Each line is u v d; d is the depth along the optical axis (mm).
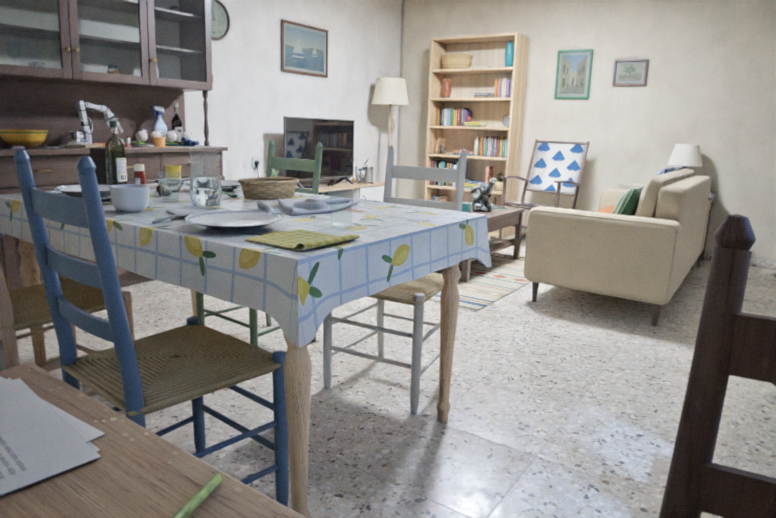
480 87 5892
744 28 4501
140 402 1141
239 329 2870
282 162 2721
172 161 3663
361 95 5911
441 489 1626
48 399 548
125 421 515
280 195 2106
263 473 1434
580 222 3218
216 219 1542
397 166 2381
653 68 4948
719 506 476
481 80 5872
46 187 3010
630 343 2848
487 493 1613
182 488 422
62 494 406
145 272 1457
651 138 5059
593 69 5242
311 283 1182
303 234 1395
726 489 470
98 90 3593
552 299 3588
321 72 5339
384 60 6149
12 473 423
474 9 5803
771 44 4414
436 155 6002
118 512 391
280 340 2741
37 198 1161
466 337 2867
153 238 1425
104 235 1030
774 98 4469
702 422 475
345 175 5539
